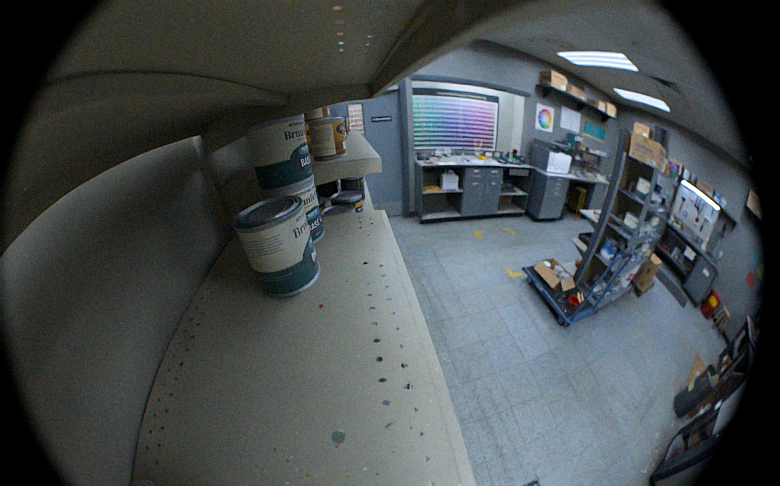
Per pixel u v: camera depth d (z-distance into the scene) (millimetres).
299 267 304
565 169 2746
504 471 831
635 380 905
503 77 2189
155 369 205
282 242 269
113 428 80
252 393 195
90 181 103
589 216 1579
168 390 177
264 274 289
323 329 268
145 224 229
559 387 1184
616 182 1126
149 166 223
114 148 122
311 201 391
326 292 321
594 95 2114
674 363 717
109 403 94
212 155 423
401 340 248
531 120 2605
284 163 320
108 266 149
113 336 141
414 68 132
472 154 4736
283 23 72
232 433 154
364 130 2682
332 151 476
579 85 2059
